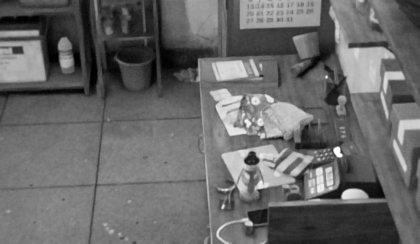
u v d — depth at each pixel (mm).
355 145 3013
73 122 4538
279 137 3064
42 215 3892
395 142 1781
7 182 4106
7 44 4603
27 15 4454
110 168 4182
